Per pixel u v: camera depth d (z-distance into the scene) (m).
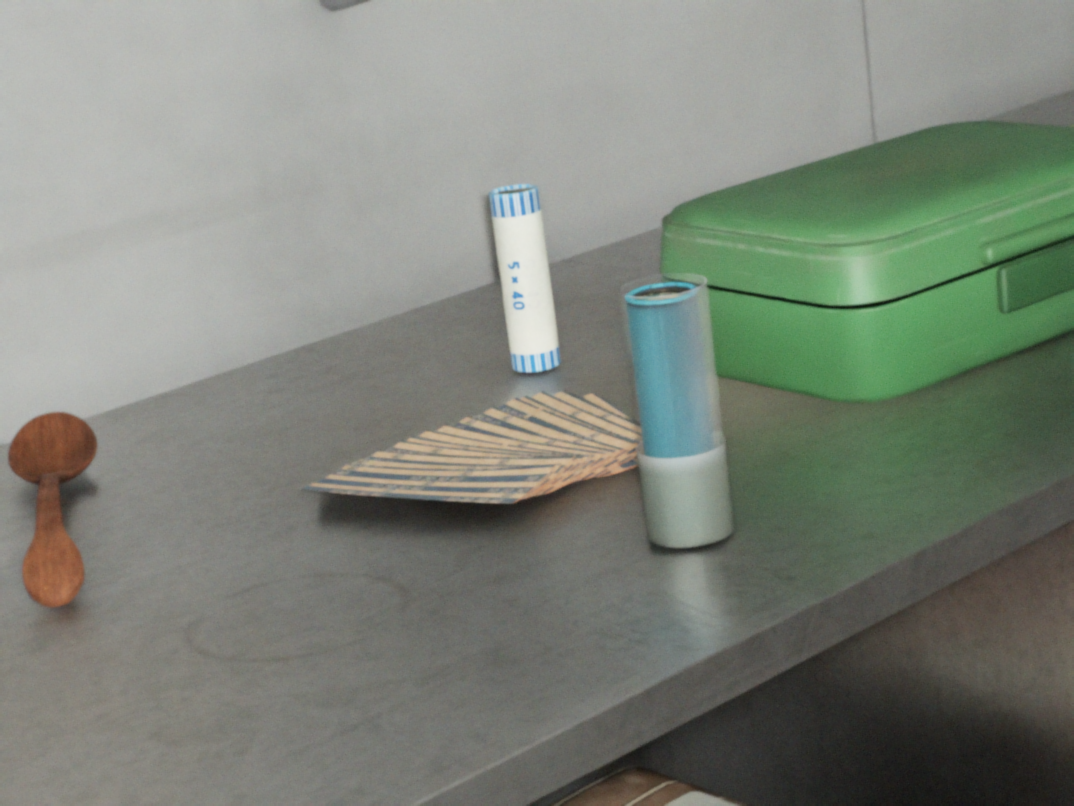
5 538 0.917
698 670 0.714
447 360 1.088
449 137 1.219
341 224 1.180
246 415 1.042
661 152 1.324
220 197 1.129
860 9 1.420
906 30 1.452
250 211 1.142
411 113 1.200
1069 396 0.917
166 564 0.863
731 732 1.250
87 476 0.983
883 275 0.916
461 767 0.663
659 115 1.319
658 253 1.241
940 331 0.942
